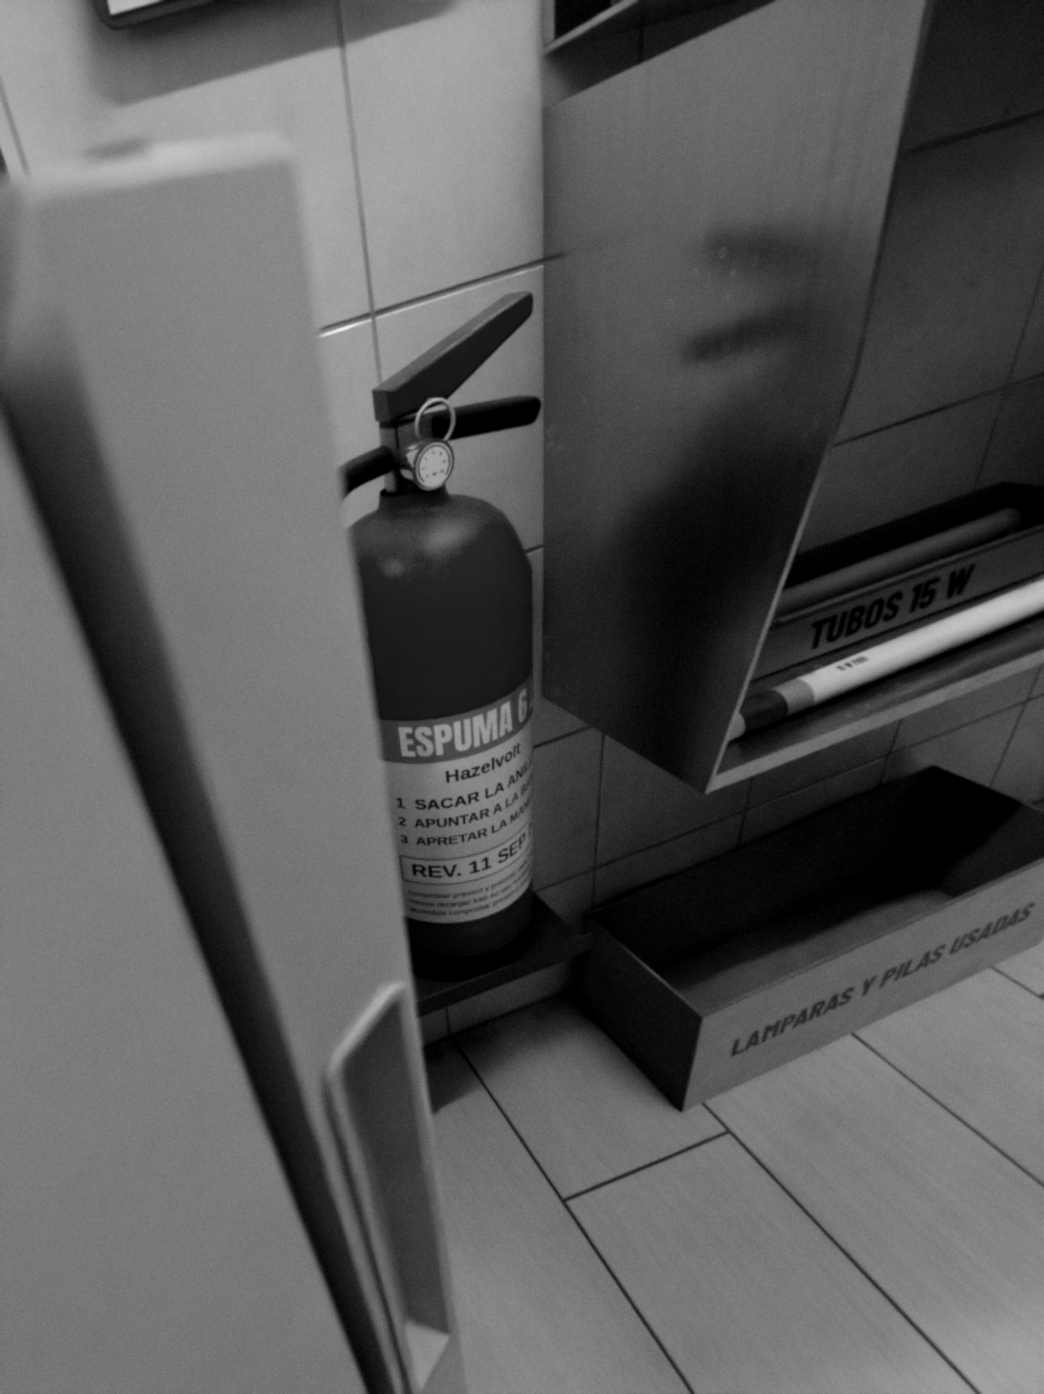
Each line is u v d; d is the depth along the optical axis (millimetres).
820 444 372
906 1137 728
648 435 475
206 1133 122
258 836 111
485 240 493
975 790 853
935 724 871
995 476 700
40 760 80
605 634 585
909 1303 626
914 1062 782
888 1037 811
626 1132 804
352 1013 148
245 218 81
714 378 415
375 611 477
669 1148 779
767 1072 816
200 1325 137
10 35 388
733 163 362
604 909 849
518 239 497
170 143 428
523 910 638
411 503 471
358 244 477
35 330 72
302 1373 180
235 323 84
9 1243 96
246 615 97
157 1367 130
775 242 357
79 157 421
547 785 768
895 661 557
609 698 609
